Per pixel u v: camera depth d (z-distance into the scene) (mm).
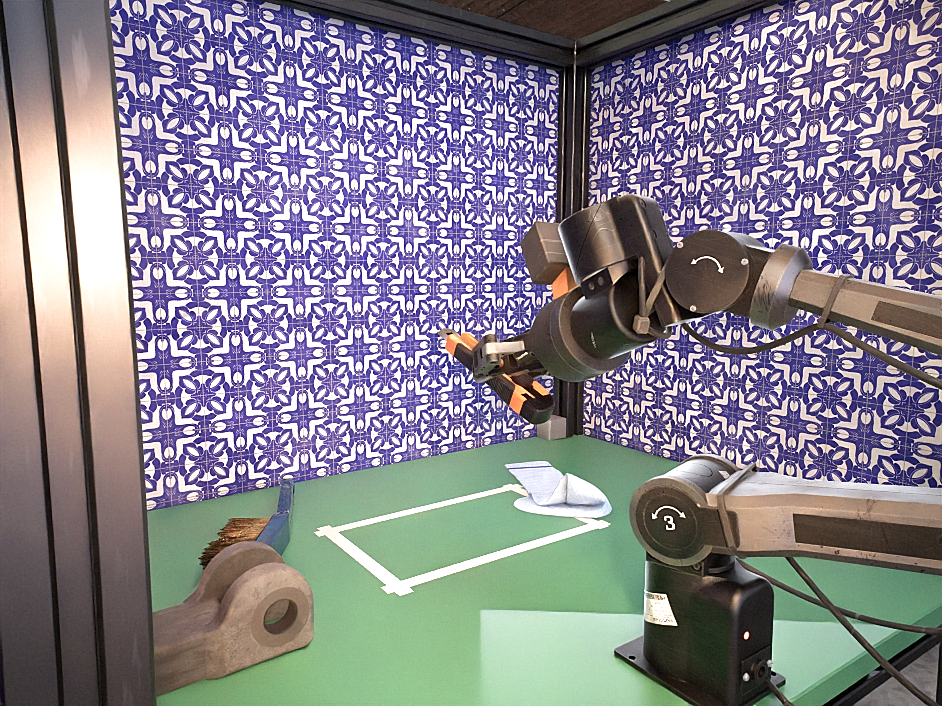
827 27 810
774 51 864
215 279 845
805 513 420
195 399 846
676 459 1037
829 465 844
